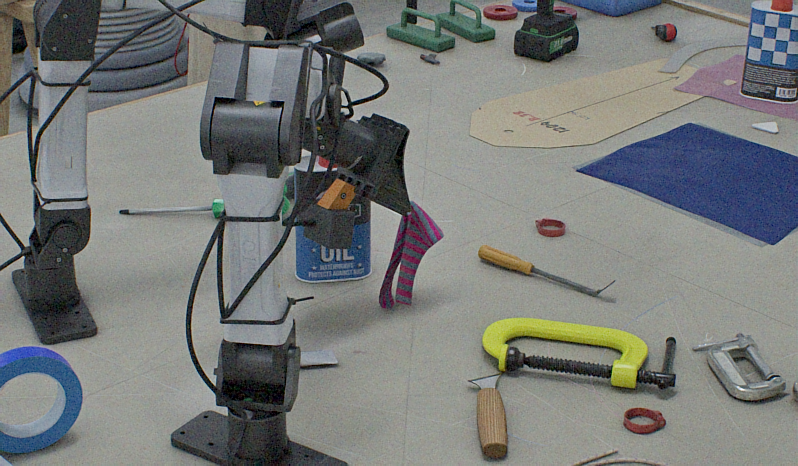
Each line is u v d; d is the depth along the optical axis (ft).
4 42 11.863
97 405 5.798
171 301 6.551
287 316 5.300
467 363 6.116
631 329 6.385
